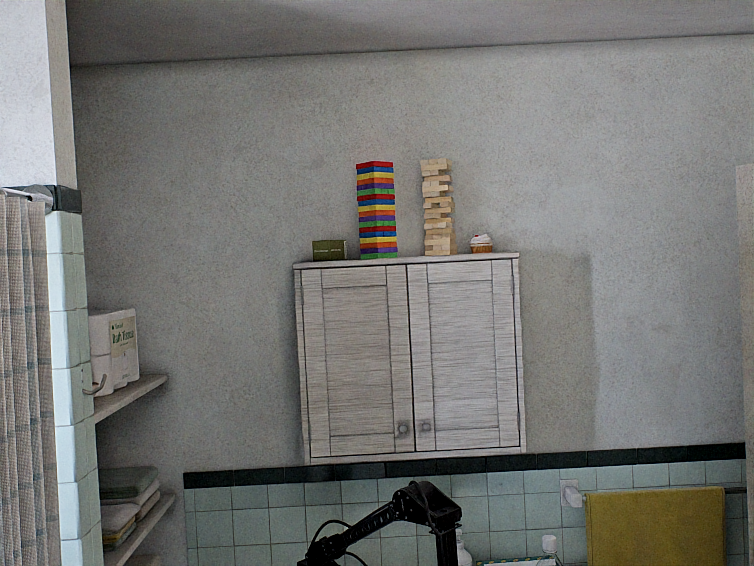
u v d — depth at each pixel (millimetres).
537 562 2096
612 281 2188
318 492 2191
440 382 2025
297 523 2193
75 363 1418
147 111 2156
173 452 2188
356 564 2199
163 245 2169
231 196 2167
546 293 2186
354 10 1791
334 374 2021
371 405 2025
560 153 2174
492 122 2169
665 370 2198
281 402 2187
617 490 2201
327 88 2160
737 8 1926
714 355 2198
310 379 2015
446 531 1557
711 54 2170
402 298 2011
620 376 2197
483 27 1977
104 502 1938
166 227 2167
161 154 2160
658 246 2186
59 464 1397
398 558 2200
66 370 1391
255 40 1989
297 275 2005
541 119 2170
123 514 1831
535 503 2200
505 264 2011
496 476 2196
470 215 2176
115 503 1938
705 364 2199
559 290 2187
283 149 2164
